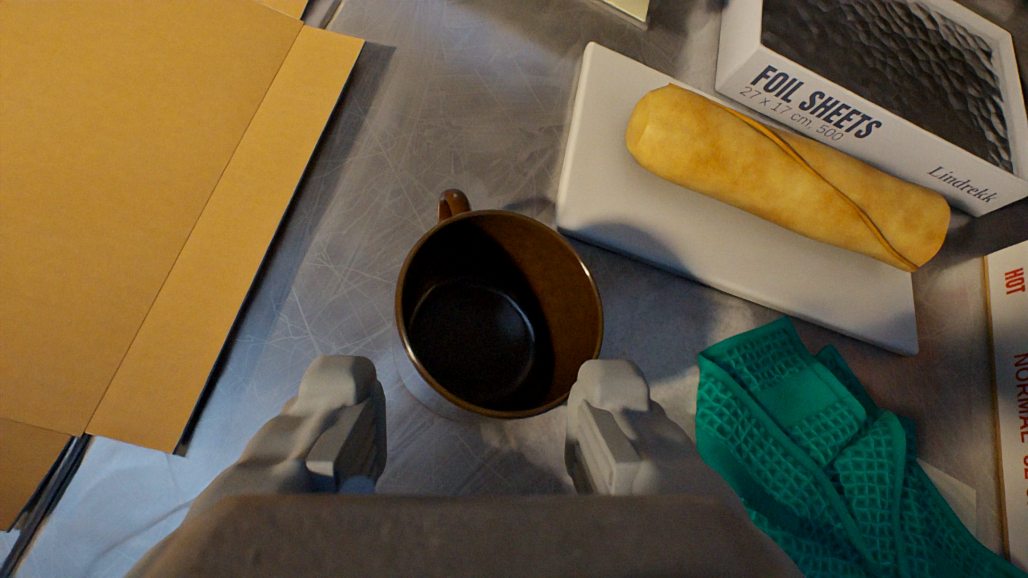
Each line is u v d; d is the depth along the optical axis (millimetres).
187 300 261
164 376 246
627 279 355
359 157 321
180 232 273
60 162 266
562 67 396
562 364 280
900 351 405
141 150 280
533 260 289
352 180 315
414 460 277
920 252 382
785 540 285
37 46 280
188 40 307
